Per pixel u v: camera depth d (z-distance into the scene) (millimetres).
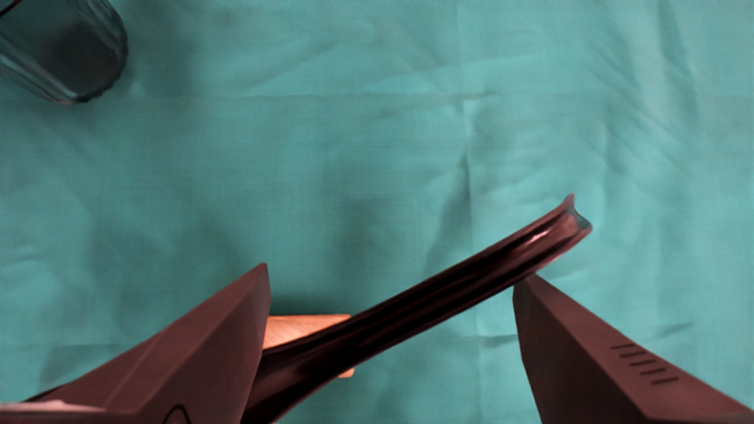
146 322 270
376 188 289
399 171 291
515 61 305
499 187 293
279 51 298
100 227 277
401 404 272
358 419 270
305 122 292
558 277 287
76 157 282
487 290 111
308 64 298
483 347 278
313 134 292
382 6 307
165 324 271
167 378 79
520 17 310
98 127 285
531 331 110
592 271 288
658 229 295
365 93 297
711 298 290
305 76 297
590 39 311
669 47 314
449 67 302
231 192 284
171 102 290
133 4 298
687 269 292
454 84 301
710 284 291
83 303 270
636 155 301
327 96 296
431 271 283
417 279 282
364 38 303
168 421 80
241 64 296
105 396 74
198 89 292
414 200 289
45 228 275
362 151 291
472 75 302
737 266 294
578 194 295
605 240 292
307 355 122
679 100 308
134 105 289
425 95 299
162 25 297
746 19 321
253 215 283
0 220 274
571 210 123
